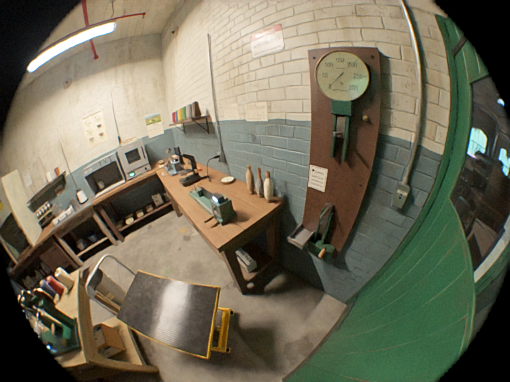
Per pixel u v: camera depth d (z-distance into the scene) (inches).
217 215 35.29
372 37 9.16
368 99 15.47
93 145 54.76
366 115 17.03
